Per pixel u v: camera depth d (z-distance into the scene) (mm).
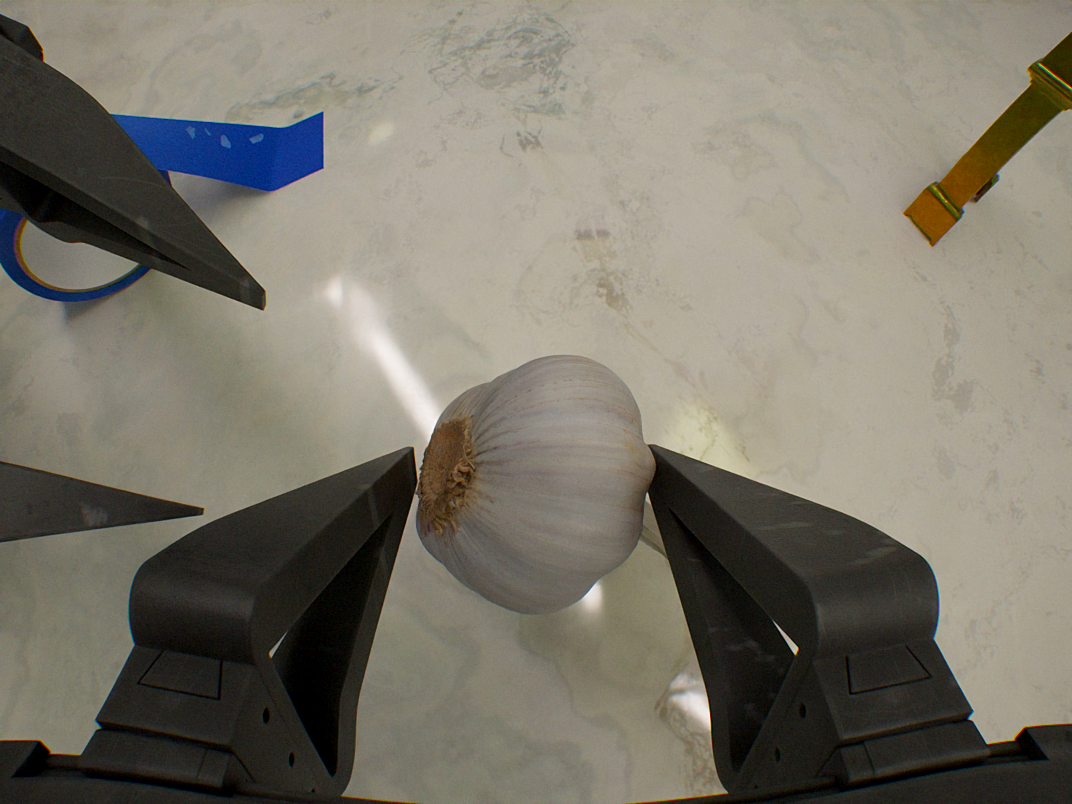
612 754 184
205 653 68
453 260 236
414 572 202
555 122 256
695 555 120
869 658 68
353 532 104
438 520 127
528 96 260
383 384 221
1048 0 301
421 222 241
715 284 233
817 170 251
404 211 242
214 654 68
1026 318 232
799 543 83
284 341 226
